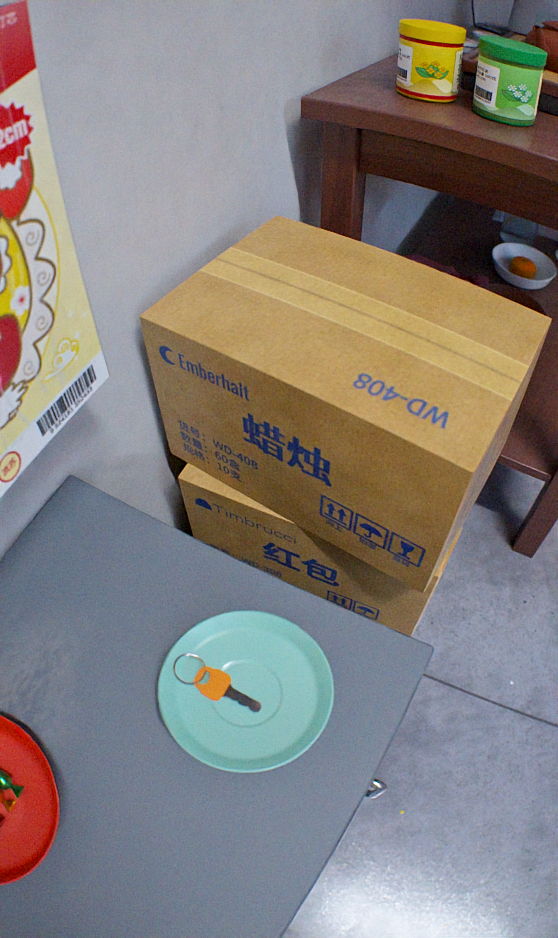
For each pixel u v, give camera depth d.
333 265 0.567
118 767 0.373
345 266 0.566
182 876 0.324
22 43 0.223
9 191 0.273
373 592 0.663
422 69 0.560
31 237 0.305
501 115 0.552
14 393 0.345
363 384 0.464
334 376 0.470
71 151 0.377
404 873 0.703
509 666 0.909
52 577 0.468
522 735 0.832
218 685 0.401
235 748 0.378
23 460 0.376
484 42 0.500
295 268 0.563
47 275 0.331
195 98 0.474
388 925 0.648
